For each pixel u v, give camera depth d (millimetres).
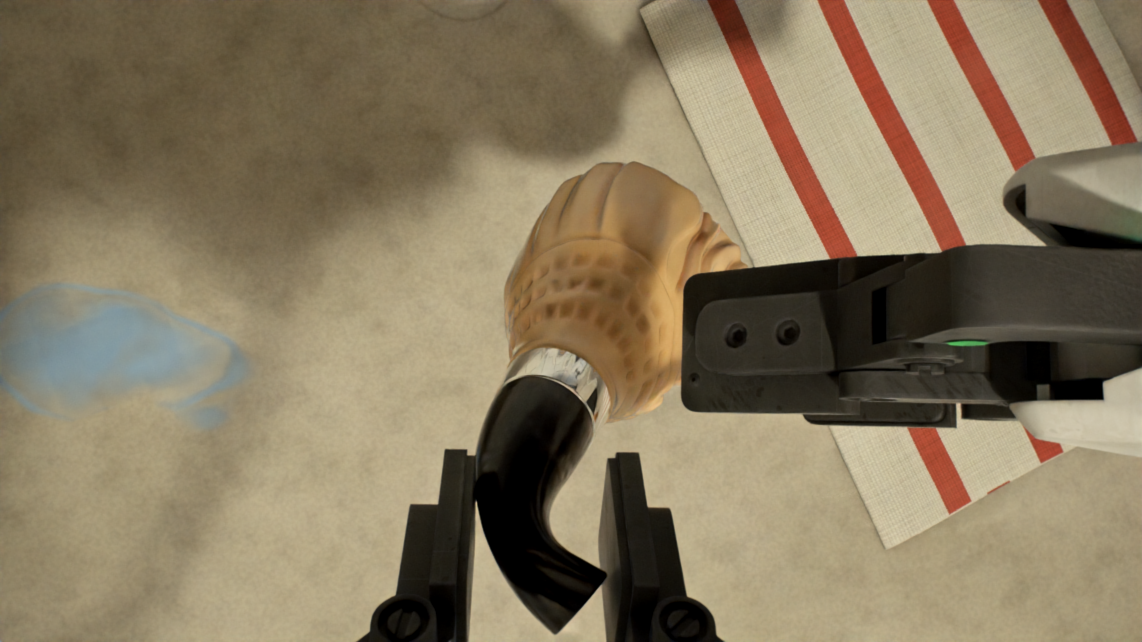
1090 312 123
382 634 161
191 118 448
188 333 441
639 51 479
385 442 449
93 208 439
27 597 425
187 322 440
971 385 158
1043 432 144
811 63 487
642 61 478
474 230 461
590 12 477
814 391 181
